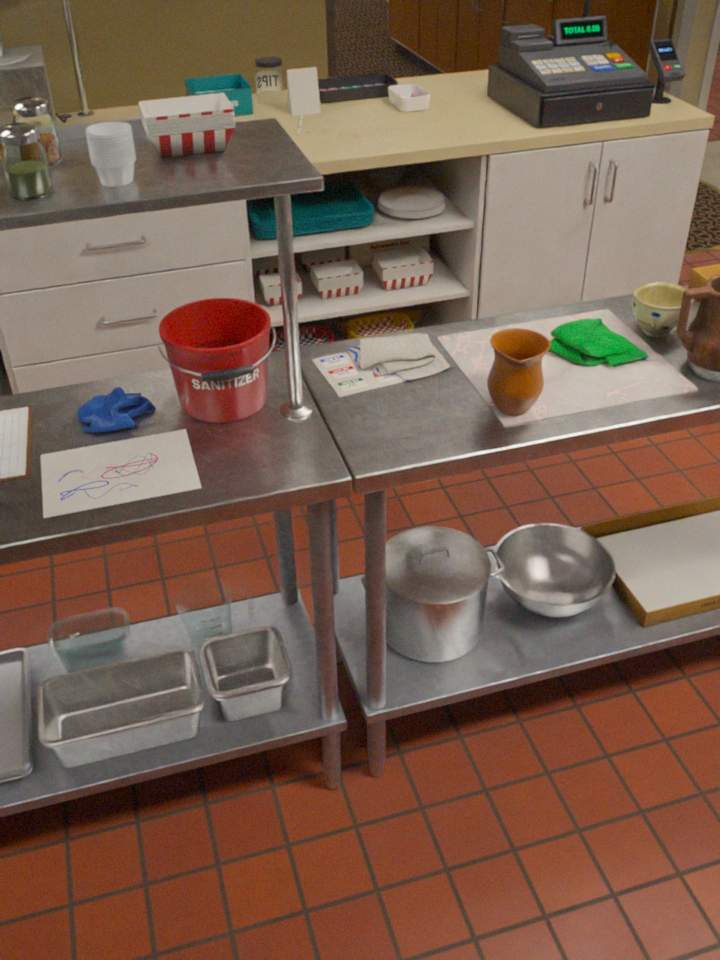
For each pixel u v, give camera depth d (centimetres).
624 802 205.2
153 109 139.9
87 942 182.8
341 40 799.2
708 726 220.9
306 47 466.1
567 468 303.6
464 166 307.1
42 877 193.9
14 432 165.8
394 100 318.3
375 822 202.7
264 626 216.0
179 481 153.7
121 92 453.8
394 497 293.4
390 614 203.3
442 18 644.2
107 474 155.7
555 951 179.5
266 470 155.8
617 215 316.5
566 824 201.3
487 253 310.7
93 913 187.5
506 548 223.5
